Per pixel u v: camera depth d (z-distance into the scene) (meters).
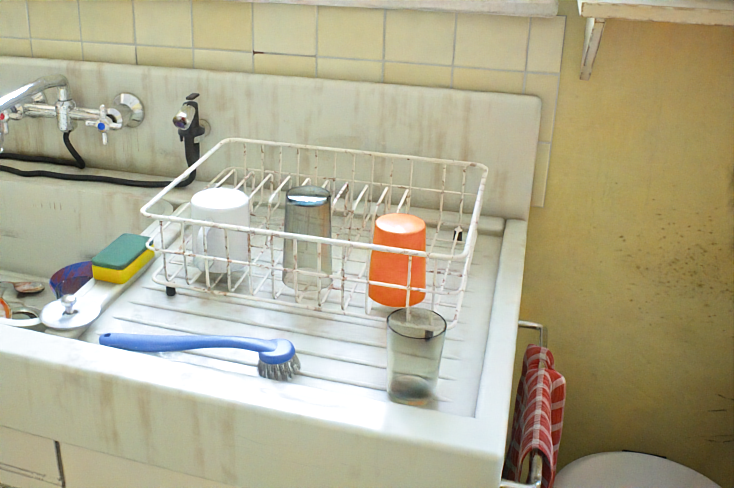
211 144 1.413
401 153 1.301
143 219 1.383
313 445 0.835
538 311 1.363
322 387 0.899
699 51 1.134
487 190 1.276
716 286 1.245
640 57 1.165
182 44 1.398
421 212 1.301
